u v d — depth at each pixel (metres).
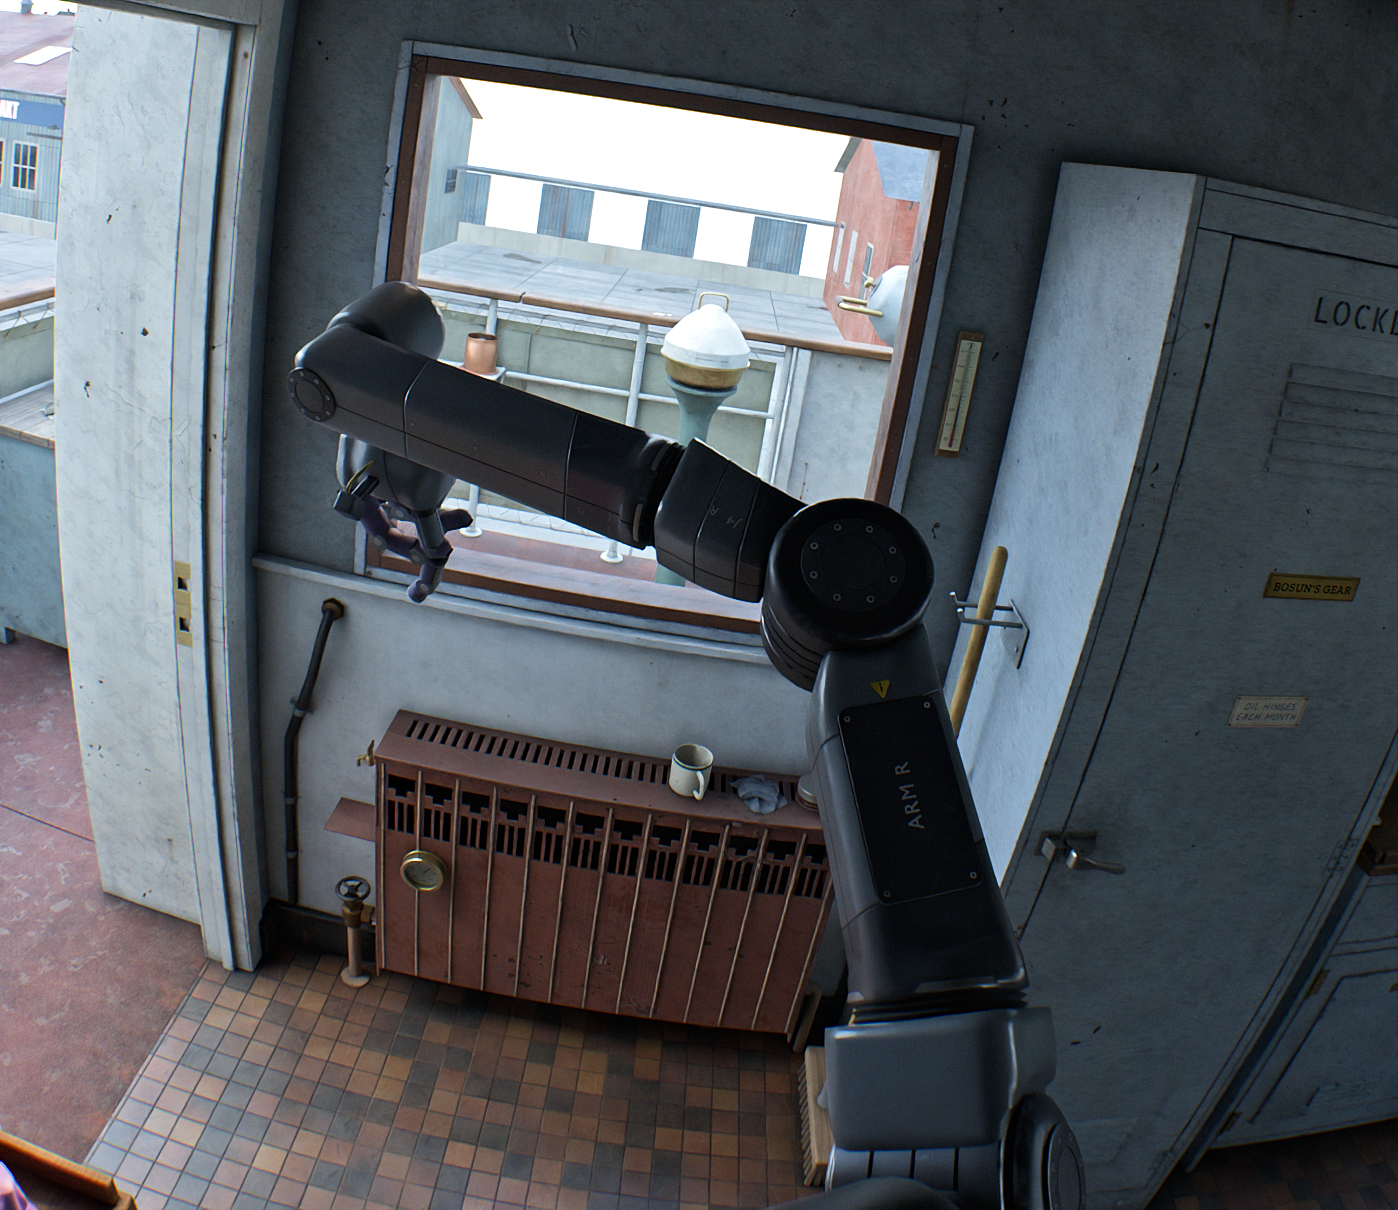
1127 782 1.110
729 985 1.559
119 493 1.542
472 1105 1.417
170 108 1.450
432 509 0.814
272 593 1.617
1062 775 1.109
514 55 1.483
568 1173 1.304
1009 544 1.420
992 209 1.511
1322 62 1.467
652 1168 1.341
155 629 1.578
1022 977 0.391
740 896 1.529
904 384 1.545
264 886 1.691
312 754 1.663
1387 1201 1.181
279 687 1.644
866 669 0.517
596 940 1.550
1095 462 1.161
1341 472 1.045
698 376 3.334
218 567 1.471
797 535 0.572
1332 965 1.252
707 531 0.590
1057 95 1.485
